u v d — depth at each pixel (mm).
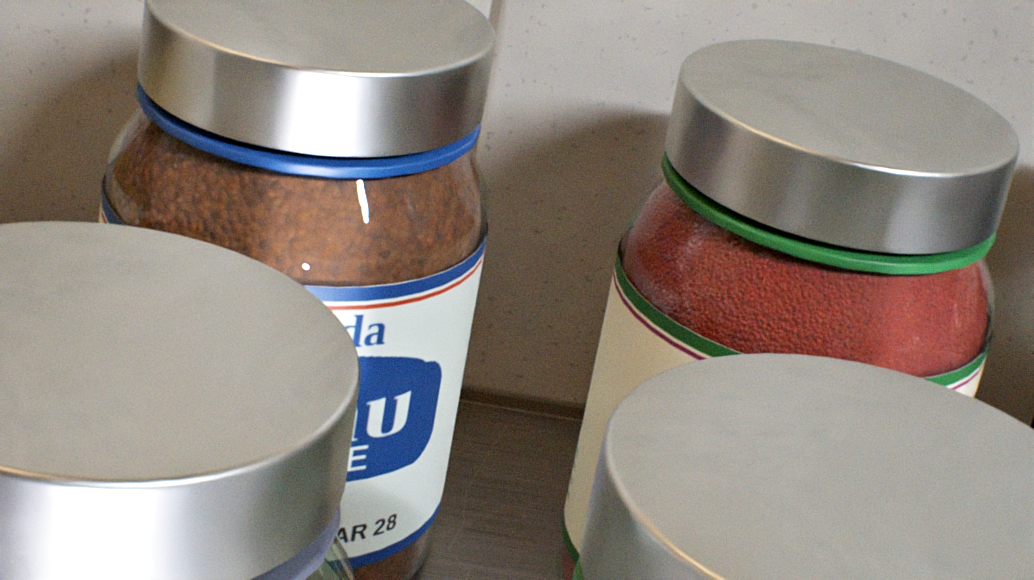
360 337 354
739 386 250
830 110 358
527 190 454
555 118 446
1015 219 450
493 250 460
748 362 256
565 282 463
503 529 427
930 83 383
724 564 211
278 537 223
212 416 222
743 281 350
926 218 341
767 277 348
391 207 350
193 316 243
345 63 338
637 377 368
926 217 341
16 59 446
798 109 355
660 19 435
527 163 451
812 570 213
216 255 259
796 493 227
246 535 218
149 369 229
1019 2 428
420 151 349
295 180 345
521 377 474
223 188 345
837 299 346
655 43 437
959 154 348
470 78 352
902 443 243
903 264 345
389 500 377
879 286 347
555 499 441
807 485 230
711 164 350
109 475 207
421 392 371
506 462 452
